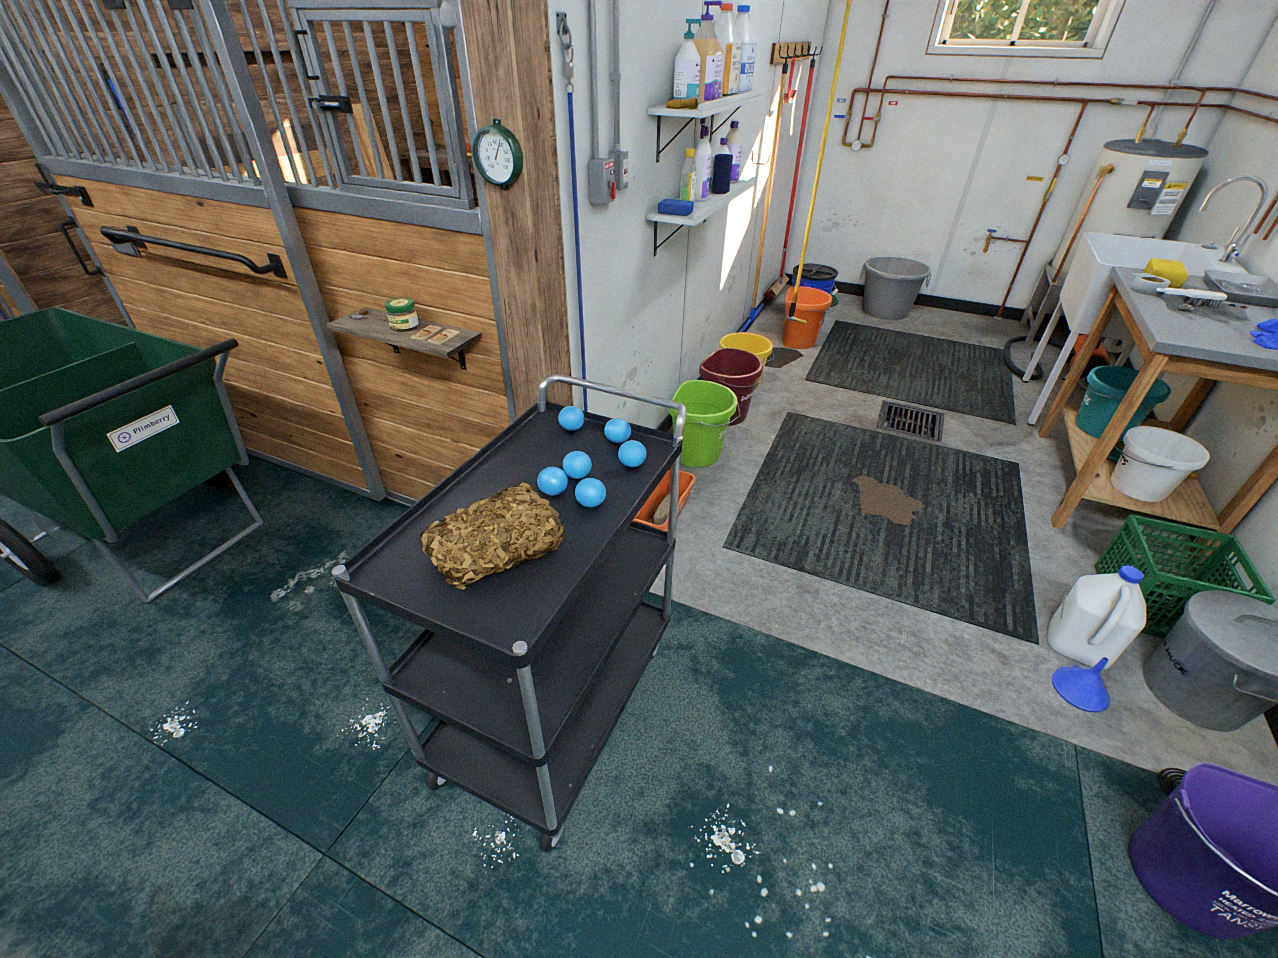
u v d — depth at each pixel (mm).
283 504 2638
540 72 1457
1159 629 2093
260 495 2687
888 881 1493
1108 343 3109
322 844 1545
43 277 3397
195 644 2038
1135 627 1857
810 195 4561
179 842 1545
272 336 2273
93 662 1976
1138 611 1859
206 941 1379
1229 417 2522
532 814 1468
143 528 2503
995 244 4232
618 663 1820
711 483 2796
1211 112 3430
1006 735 1808
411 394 2219
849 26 3901
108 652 2008
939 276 4494
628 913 1433
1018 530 2544
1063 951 1383
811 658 2022
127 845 1538
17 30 2048
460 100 5341
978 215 4178
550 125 1555
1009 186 4014
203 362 1993
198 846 1538
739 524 2554
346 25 1515
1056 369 3046
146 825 1577
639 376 2598
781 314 4478
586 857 1528
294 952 1365
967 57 3741
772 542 2467
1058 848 1558
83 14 1780
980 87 3795
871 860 1530
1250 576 1997
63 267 3468
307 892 1460
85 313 3618
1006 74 3707
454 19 1243
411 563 1186
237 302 2244
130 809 1609
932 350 3981
